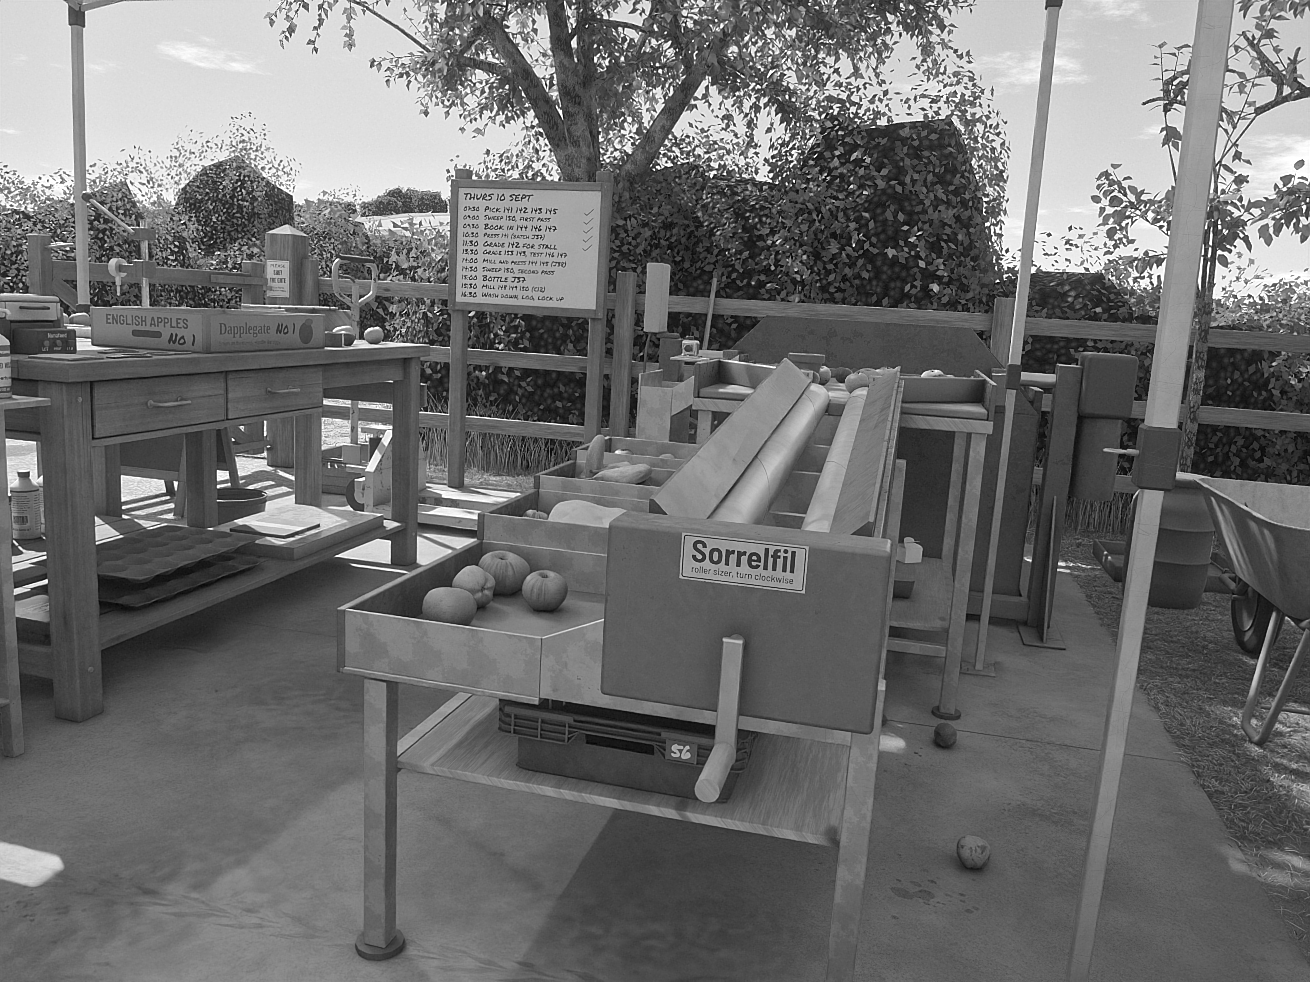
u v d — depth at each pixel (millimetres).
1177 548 3978
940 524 3806
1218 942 1809
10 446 6276
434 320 6683
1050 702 2962
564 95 6050
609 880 1915
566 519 2149
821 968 1687
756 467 1823
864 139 5808
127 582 2909
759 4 5713
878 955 1730
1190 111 1136
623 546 1309
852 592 1243
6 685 2213
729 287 6111
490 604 1878
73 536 2366
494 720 1812
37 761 2234
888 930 1803
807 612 1261
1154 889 1978
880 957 1724
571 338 6129
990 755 2572
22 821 1982
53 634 2418
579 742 1590
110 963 1585
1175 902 1935
